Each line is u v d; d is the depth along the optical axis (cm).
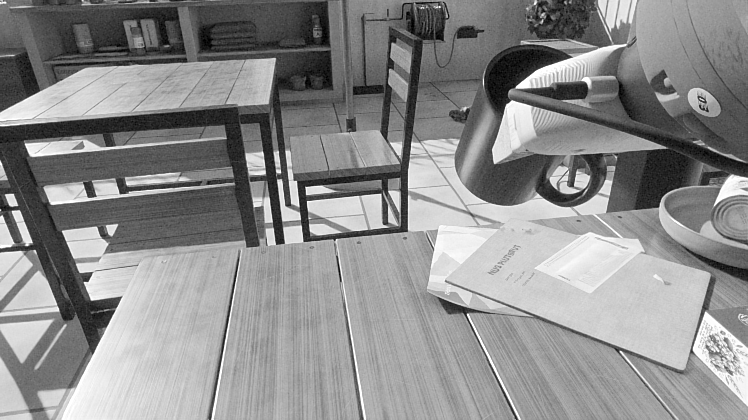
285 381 50.9
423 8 438.6
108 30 419.0
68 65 396.6
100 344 56.5
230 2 378.6
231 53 398.6
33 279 196.8
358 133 208.4
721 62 13.7
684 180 120.5
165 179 285.0
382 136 204.1
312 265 70.1
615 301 60.5
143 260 72.3
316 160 181.5
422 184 270.0
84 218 95.3
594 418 45.9
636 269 66.5
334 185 265.3
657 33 15.9
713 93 14.6
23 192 89.4
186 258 72.5
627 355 53.0
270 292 64.6
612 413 46.4
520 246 72.5
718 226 72.1
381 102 425.5
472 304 61.1
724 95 14.3
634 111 21.3
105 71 202.3
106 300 109.5
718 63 13.8
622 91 21.5
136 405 48.6
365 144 195.9
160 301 63.4
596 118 18.4
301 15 436.5
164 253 125.8
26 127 83.9
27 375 150.6
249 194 99.7
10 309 179.9
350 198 256.4
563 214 235.0
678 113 16.6
